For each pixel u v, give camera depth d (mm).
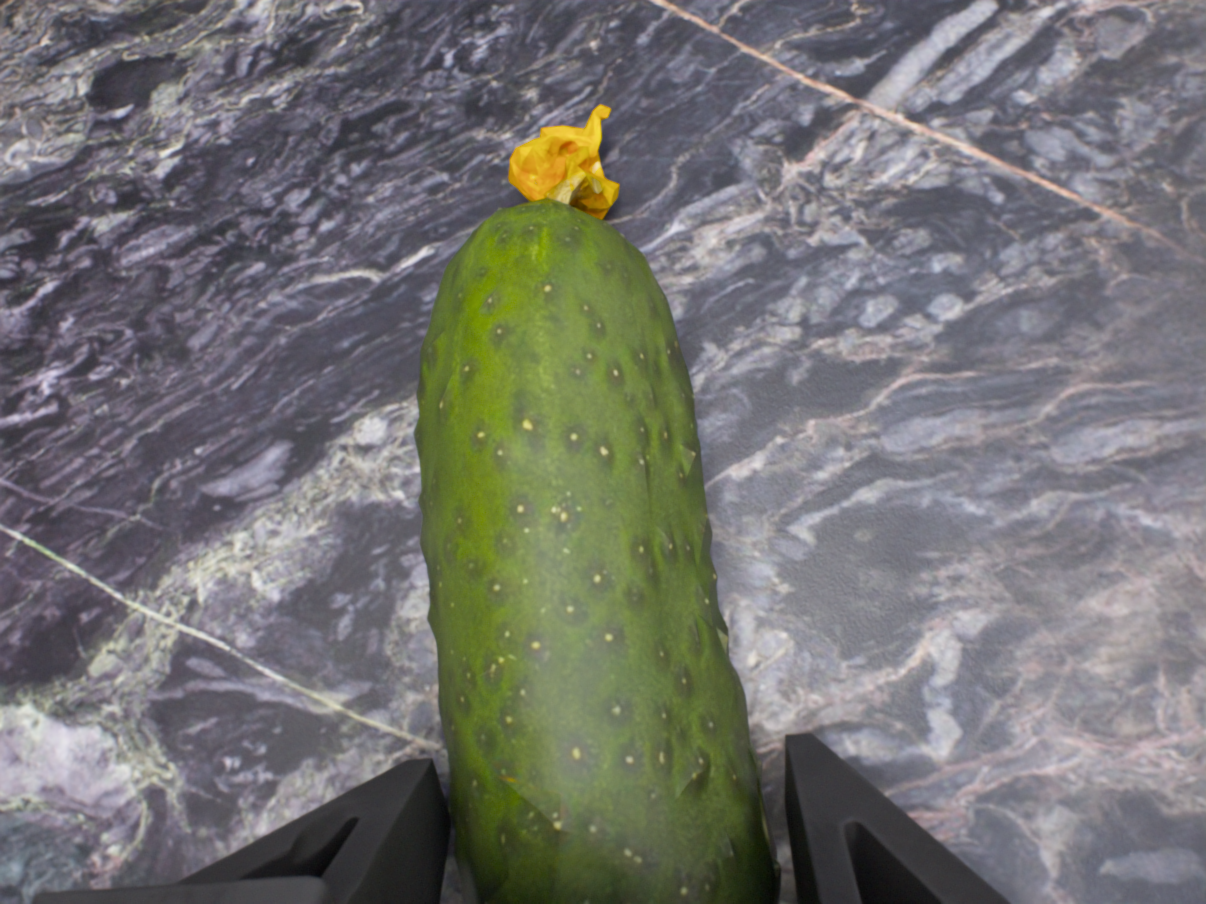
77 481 193
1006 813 162
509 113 198
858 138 188
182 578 187
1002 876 160
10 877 179
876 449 176
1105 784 161
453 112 200
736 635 173
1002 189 183
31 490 194
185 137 206
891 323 180
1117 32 186
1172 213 178
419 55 203
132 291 200
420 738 175
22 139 211
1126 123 183
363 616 181
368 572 183
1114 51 186
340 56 205
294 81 206
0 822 181
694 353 184
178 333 197
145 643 185
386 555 183
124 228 203
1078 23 188
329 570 184
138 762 181
